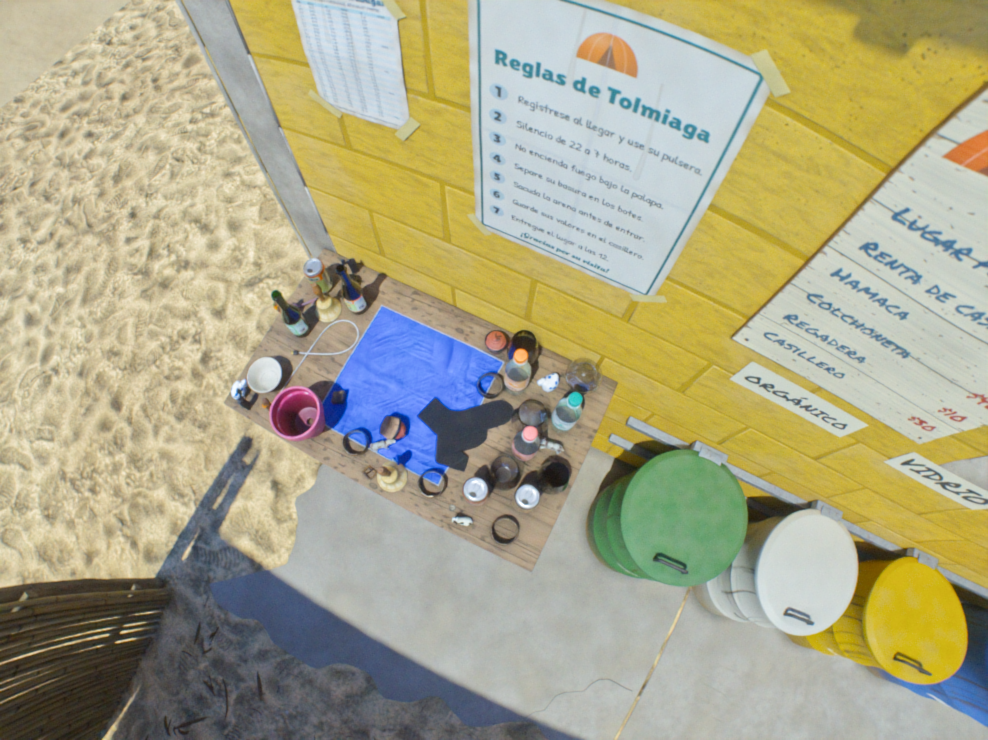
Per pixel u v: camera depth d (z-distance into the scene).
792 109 0.507
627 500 1.497
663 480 1.509
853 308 0.714
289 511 2.094
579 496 2.133
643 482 1.509
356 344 1.496
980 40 0.356
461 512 1.346
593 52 0.580
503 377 1.468
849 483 1.286
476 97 0.749
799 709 1.793
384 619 1.958
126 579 1.729
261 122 1.079
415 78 0.769
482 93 0.736
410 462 1.386
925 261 0.552
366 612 1.966
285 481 2.134
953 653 1.297
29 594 1.195
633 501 1.491
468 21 0.617
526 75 0.666
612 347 1.305
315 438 1.405
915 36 0.370
